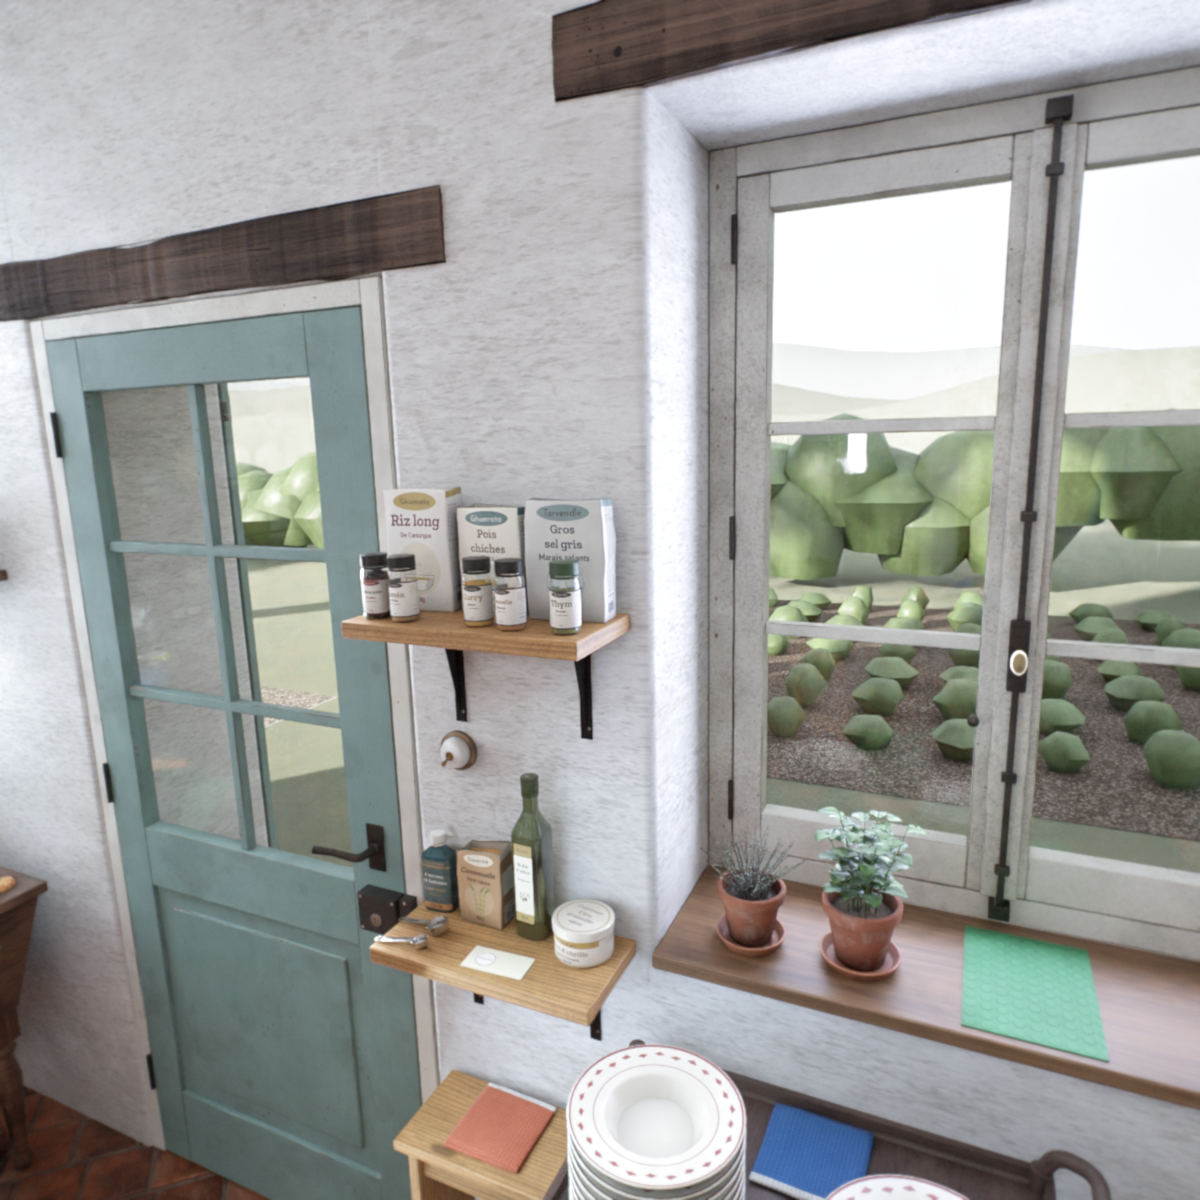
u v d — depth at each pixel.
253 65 1.435
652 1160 1.003
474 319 1.346
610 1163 0.997
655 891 1.416
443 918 1.484
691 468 1.451
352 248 1.410
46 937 2.246
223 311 1.573
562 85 1.206
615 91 1.183
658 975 1.434
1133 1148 1.155
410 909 1.627
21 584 1.996
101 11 1.557
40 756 2.097
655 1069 1.146
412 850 1.627
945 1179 1.177
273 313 1.524
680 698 1.469
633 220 1.206
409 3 1.291
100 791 2.031
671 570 1.386
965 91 1.210
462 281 1.342
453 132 1.300
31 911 2.050
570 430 1.311
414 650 1.526
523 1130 1.502
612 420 1.278
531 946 1.426
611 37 1.163
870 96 1.219
